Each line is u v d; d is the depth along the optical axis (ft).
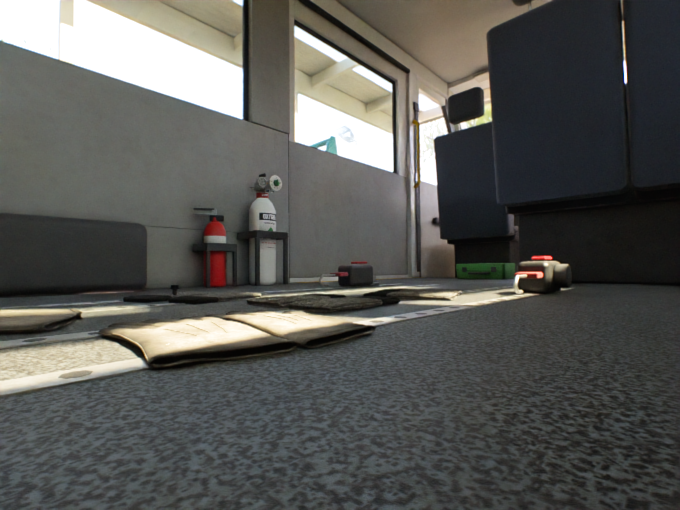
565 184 4.537
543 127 4.644
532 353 0.921
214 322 1.219
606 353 0.914
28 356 0.938
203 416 0.543
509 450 0.434
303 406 0.579
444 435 0.474
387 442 0.457
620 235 4.537
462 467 0.398
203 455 0.429
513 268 6.979
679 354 0.897
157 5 9.551
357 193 7.631
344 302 1.920
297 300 2.147
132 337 1.033
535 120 4.698
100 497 0.351
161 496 0.352
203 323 1.194
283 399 0.611
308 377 0.734
